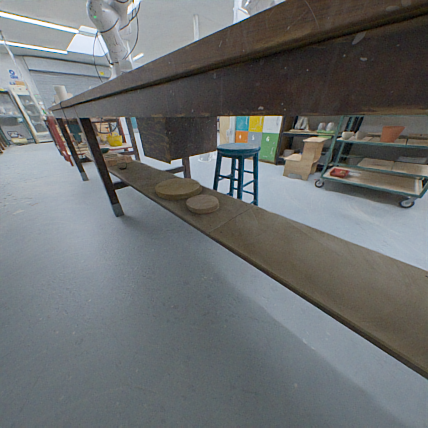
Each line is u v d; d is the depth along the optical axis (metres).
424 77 0.141
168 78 0.346
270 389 0.565
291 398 0.546
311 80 0.194
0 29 3.840
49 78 5.997
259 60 0.225
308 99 0.203
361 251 0.619
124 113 0.586
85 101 0.824
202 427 0.499
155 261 1.069
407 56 0.143
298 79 0.203
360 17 0.140
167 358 0.642
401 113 0.157
